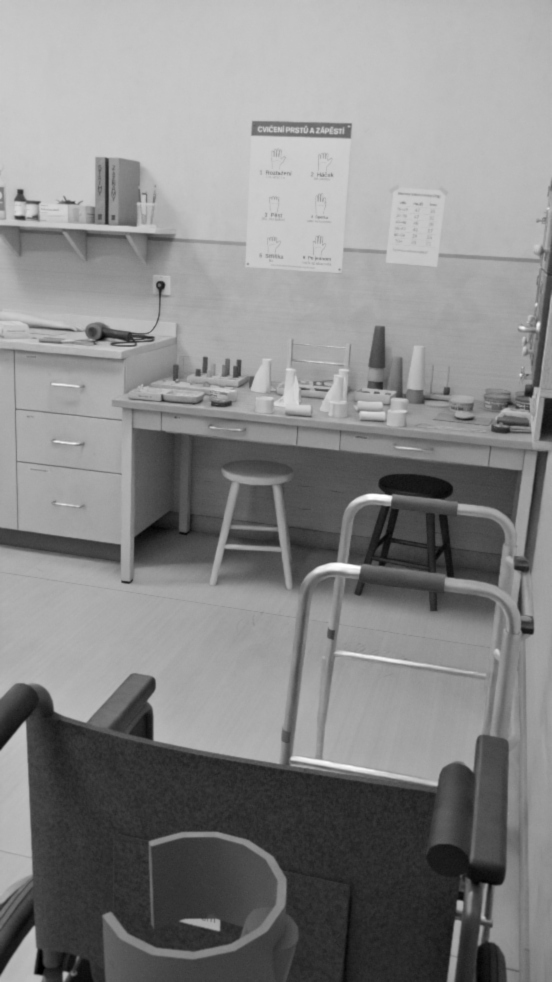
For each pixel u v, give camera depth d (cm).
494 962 102.2
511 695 162.2
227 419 334.5
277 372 399.9
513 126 352.5
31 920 106.4
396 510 374.2
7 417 373.5
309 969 88.8
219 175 385.7
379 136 365.8
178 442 419.8
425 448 318.4
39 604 337.2
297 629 168.9
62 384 359.9
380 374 378.1
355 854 85.1
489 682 214.7
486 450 313.2
